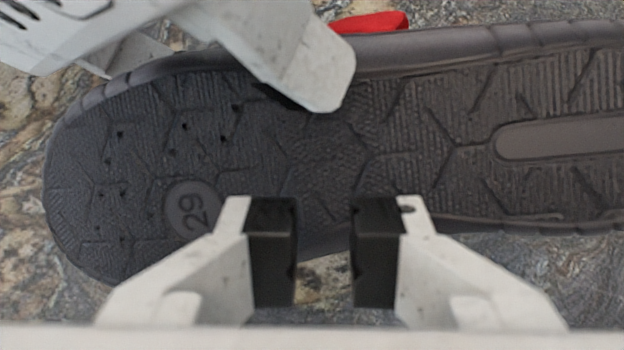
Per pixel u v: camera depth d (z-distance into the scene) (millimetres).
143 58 165
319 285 308
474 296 62
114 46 157
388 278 84
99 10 68
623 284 316
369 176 120
